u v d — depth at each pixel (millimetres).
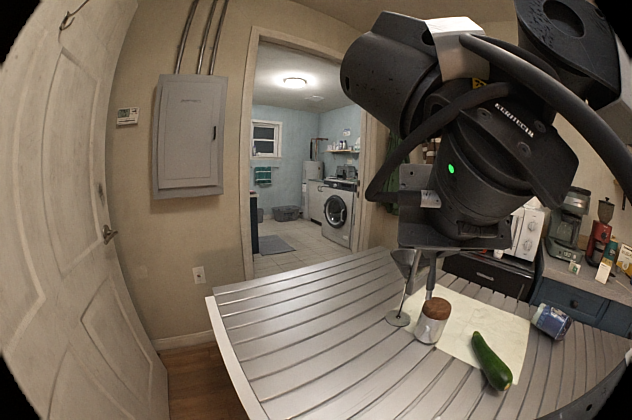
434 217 137
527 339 304
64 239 289
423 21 74
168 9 609
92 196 474
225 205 1124
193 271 1070
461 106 67
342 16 1175
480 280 757
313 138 4743
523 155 53
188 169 876
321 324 495
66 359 144
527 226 659
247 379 309
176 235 990
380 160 1763
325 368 355
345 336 452
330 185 3238
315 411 252
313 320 510
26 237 127
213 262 1139
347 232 3014
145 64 675
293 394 287
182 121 806
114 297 543
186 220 1011
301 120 4472
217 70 916
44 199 207
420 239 151
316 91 3118
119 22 328
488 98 61
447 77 77
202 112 850
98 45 277
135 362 511
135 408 318
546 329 277
